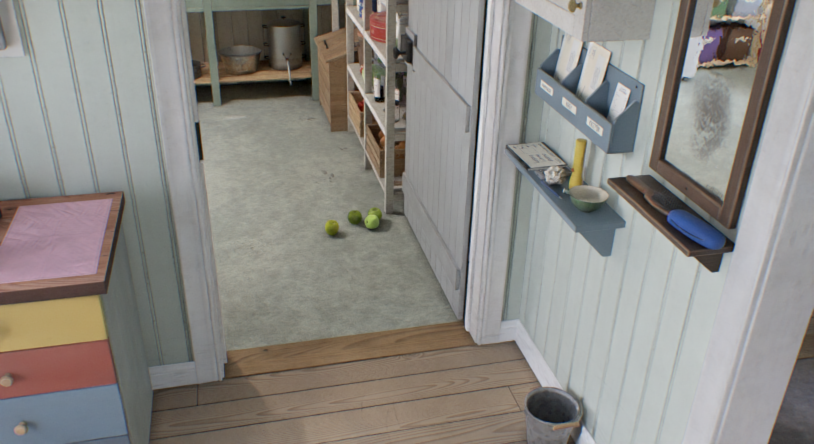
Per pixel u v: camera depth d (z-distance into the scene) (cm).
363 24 431.9
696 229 171.1
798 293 168.5
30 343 204.6
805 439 272.8
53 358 208.5
